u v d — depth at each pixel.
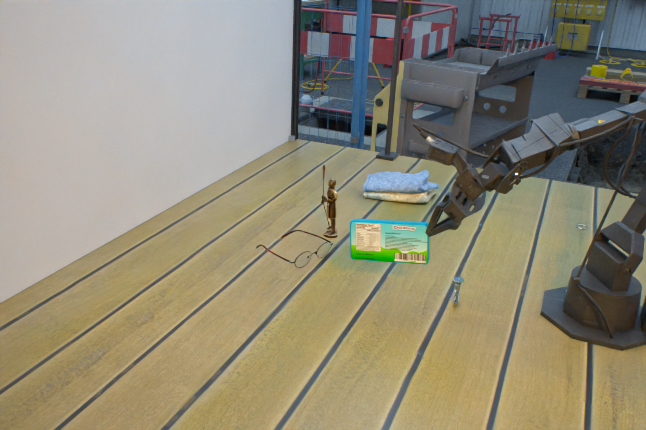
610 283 1.125
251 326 1.116
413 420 0.910
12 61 1.075
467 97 2.410
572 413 0.939
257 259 1.355
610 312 1.120
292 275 1.296
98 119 1.296
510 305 1.223
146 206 1.504
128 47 1.340
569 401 0.964
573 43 10.067
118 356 1.019
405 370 1.018
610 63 9.599
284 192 1.732
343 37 4.752
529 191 1.827
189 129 1.613
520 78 2.923
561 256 1.435
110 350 1.033
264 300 1.200
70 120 1.224
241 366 1.009
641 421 0.930
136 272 1.279
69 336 1.064
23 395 0.922
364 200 1.703
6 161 1.102
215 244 1.414
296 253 1.390
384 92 2.637
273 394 0.949
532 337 1.123
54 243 1.247
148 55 1.406
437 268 1.354
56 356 1.012
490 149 3.117
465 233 1.531
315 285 1.262
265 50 1.913
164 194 1.564
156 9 1.402
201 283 1.249
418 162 2.034
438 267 1.358
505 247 1.467
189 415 0.899
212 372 0.991
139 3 1.346
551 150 1.029
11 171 1.116
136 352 1.031
